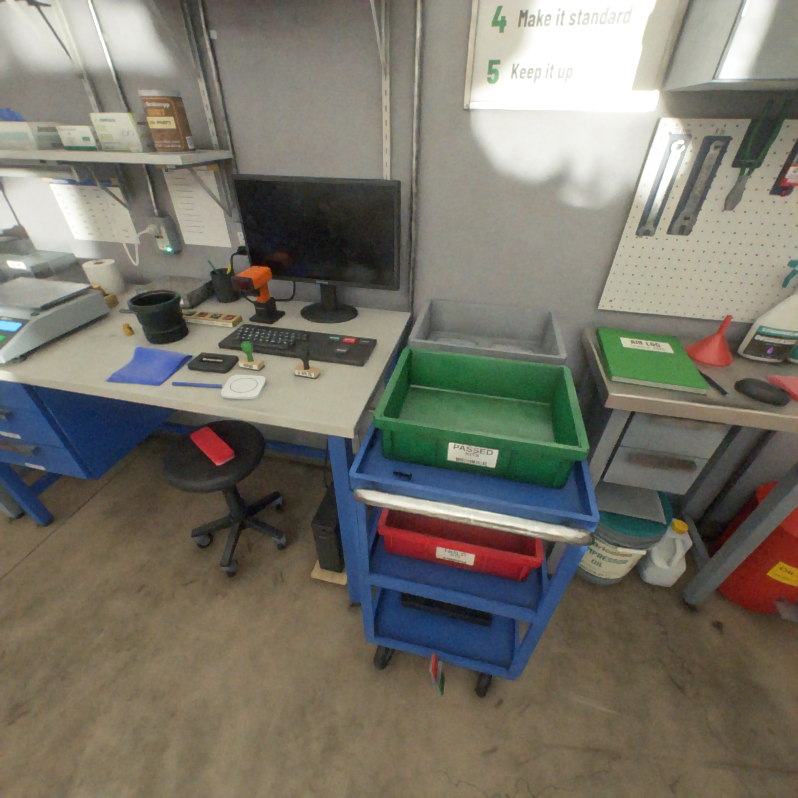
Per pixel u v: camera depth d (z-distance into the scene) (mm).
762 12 599
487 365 900
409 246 1223
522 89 938
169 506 1743
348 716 1137
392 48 953
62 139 1092
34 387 1111
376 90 1009
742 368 1041
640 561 1499
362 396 920
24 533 1624
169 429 1919
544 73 912
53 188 1390
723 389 942
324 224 1108
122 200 1355
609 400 952
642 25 832
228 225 1321
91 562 1522
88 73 1142
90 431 1296
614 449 1104
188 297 1301
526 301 1239
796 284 977
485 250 1178
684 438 1015
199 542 1527
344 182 1032
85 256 1535
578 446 656
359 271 1167
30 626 1329
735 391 951
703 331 1170
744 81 659
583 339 1234
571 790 1016
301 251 1172
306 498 1787
